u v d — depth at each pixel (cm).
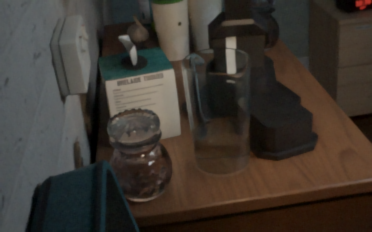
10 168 39.8
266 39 87.4
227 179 75.6
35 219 42.1
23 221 41.3
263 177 75.1
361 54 220.2
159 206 71.5
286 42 255.3
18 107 44.8
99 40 140.6
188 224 73.1
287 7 246.8
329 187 71.9
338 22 212.2
